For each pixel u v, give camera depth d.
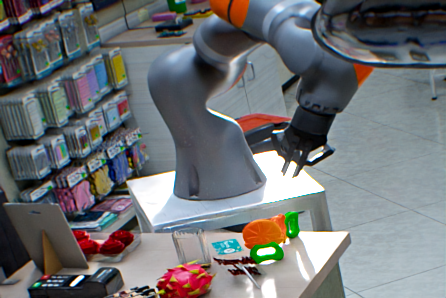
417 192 4.937
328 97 2.146
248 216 2.838
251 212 2.834
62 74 4.463
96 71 4.692
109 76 4.822
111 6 5.004
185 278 2.225
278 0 2.283
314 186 2.882
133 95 5.020
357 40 1.564
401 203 4.841
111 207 4.813
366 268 4.260
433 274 4.125
